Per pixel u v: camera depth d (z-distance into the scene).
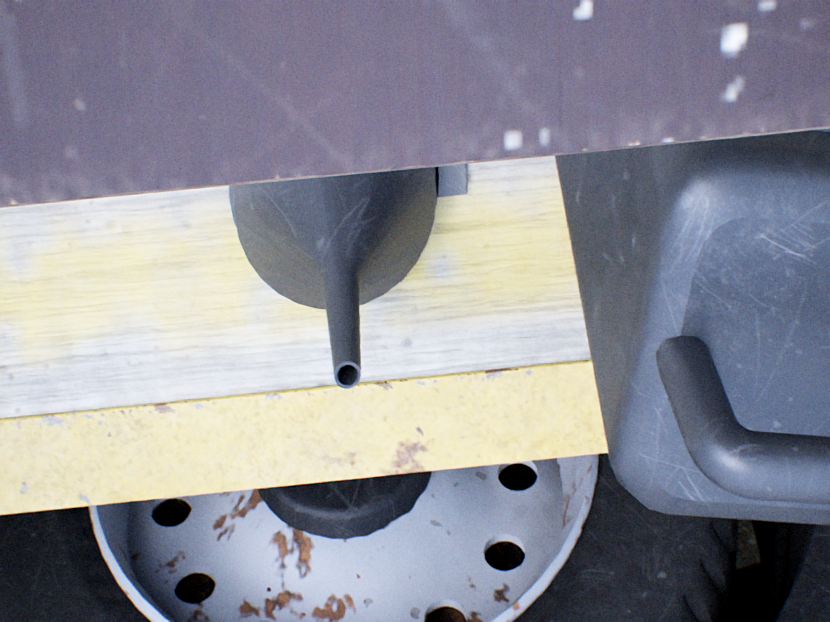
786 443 0.987
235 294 1.335
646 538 1.695
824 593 1.603
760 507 1.084
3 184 0.316
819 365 1.042
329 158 0.318
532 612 1.662
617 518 1.713
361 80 0.312
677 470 1.067
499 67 0.313
